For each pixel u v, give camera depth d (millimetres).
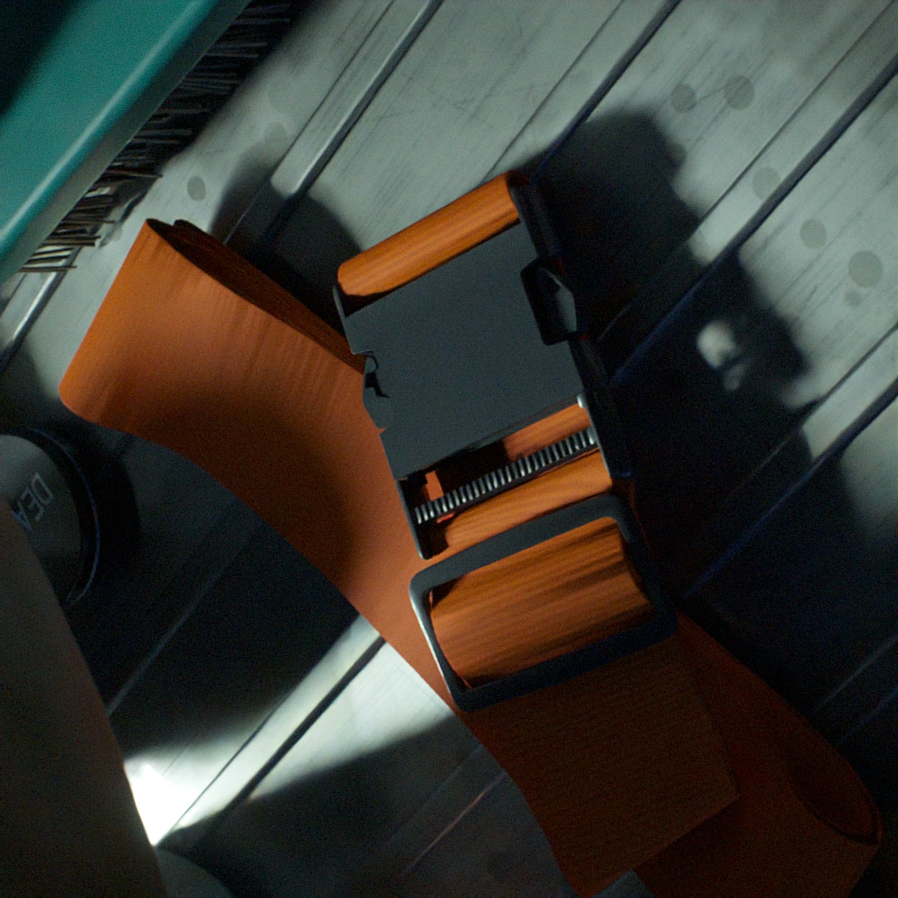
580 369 446
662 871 469
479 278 459
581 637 455
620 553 443
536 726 465
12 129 504
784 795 437
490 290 458
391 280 476
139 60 475
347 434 500
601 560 445
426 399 469
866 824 436
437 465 477
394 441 474
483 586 462
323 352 500
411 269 473
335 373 499
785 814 436
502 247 456
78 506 562
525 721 466
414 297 469
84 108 488
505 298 456
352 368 496
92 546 565
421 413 469
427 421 469
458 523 469
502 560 462
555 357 449
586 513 446
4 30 500
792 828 435
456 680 469
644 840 458
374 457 496
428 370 468
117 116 486
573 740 461
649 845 458
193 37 469
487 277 458
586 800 464
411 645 500
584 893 470
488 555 459
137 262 522
